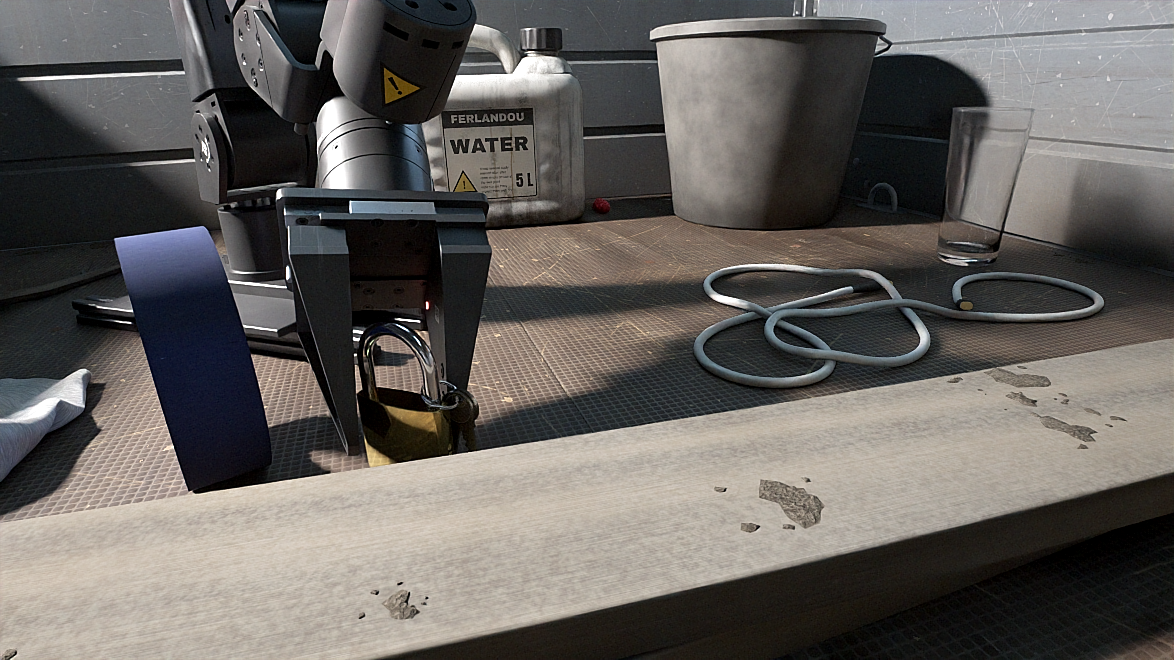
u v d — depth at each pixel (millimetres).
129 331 515
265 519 215
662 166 1056
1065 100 670
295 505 222
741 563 191
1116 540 257
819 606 199
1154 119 592
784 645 207
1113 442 246
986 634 216
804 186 776
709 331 469
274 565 194
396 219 307
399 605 177
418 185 339
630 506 218
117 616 175
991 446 246
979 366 417
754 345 459
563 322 512
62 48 758
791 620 204
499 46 812
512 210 834
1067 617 221
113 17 764
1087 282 580
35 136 780
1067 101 668
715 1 988
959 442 250
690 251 713
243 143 459
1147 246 614
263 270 512
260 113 471
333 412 311
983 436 253
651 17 967
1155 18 578
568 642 176
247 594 182
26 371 444
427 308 356
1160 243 602
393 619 173
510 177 820
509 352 457
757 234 783
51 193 806
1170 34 571
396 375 425
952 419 267
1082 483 222
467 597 180
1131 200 622
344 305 290
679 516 212
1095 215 658
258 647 165
